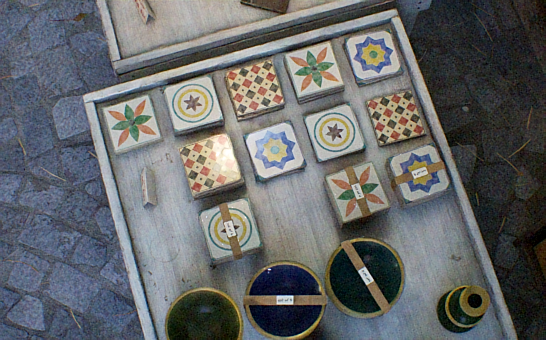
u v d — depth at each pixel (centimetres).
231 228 157.2
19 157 253.9
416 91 169.2
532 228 227.4
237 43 177.8
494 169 252.6
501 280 243.2
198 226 162.1
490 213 248.9
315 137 164.7
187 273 159.6
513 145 254.7
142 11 176.8
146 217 162.6
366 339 156.0
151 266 159.9
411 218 162.4
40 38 264.9
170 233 161.7
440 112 257.9
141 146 165.6
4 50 264.1
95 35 265.1
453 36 265.0
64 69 261.9
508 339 154.0
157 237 161.5
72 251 246.3
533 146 254.6
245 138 164.6
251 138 164.6
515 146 254.7
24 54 263.5
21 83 260.7
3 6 268.3
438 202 163.3
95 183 251.6
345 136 164.7
